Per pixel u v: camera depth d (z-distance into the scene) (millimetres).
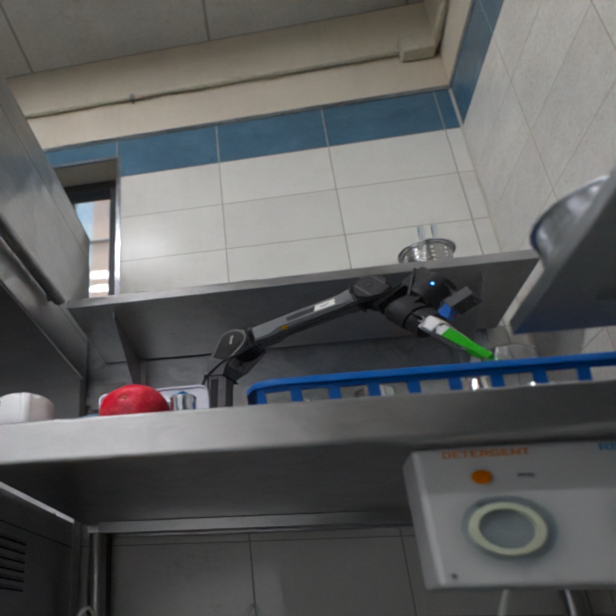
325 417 718
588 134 1106
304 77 1951
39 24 2052
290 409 730
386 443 702
